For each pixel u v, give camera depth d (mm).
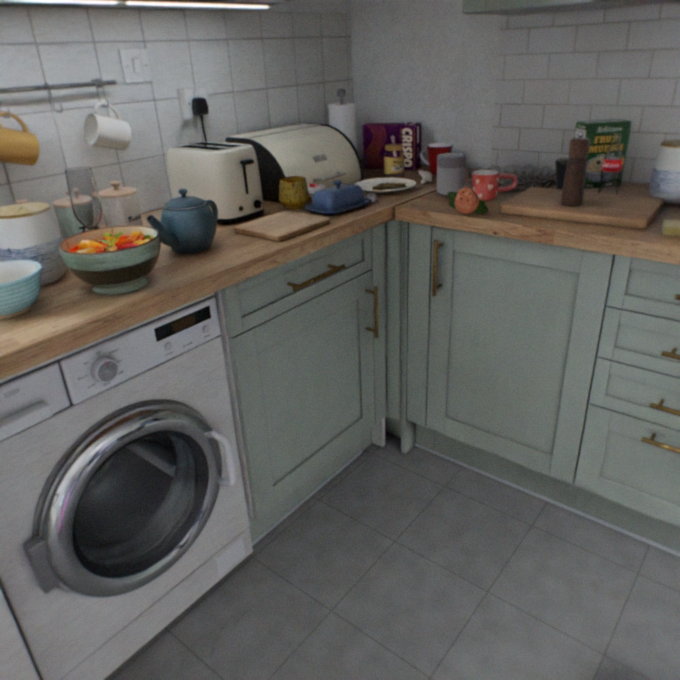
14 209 1165
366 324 1799
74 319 1035
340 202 1614
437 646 1415
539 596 1530
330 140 1925
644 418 1476
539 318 1565
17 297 1027
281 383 1559
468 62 1998
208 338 1338
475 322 1700
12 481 1059
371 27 2179
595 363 1519
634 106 1727
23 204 1204
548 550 1667
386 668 1371
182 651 1434
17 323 1030
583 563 1620
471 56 1984
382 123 2162
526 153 1982
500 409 1760
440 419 1920
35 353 960
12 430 1004
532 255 1502
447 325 1758
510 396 1719
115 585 1252
